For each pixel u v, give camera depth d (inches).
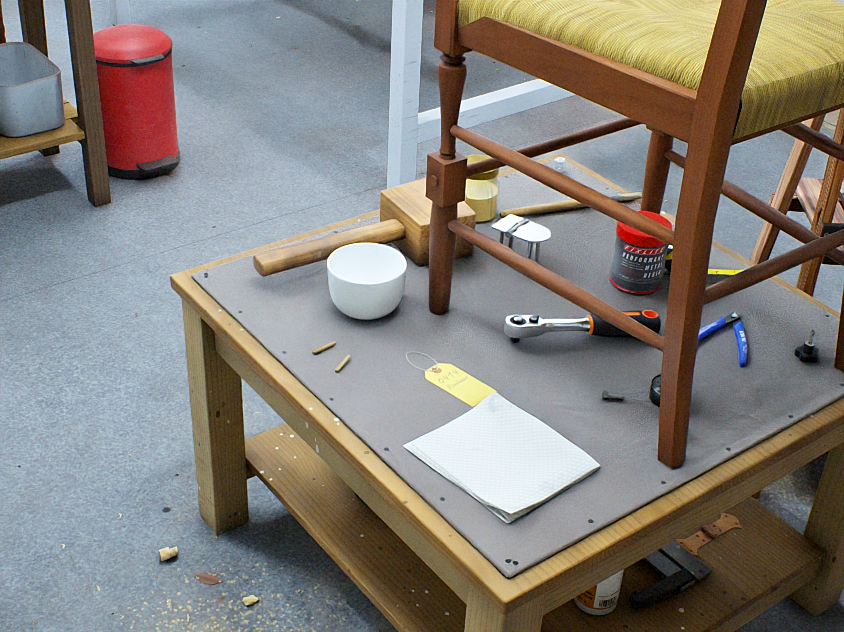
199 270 67.07
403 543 67.91
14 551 72.97
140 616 69.18
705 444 55.85
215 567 72.68
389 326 62.84
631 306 65.43
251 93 131.43
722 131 45.90
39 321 93.51
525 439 55.12
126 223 106.73
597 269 68.51
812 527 69.18
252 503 77.51
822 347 62.92
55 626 68.24
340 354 60.58
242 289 65.20
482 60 142.21
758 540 69.25
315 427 56.98
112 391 86.57
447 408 57.30
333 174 116.20
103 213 108.06
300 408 57.71
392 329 62.62
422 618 63.33
